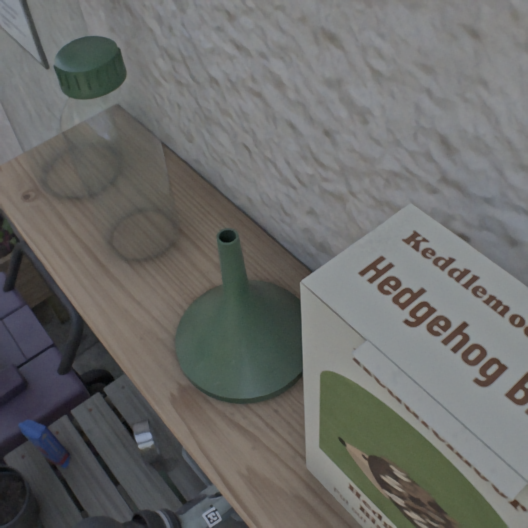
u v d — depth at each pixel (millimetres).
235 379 410
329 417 295
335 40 313
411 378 204
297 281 482
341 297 226
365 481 306
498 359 206
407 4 261
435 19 253
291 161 420
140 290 485
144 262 503
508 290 224
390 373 205
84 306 478
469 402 197
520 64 232
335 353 245
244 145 464
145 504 866
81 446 927
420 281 229
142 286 487
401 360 208
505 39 231
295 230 474
